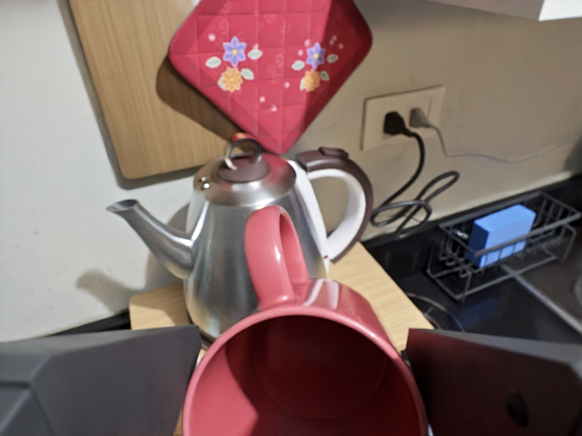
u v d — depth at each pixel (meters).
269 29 0.360
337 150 0.376
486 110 0.565
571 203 0.772
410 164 0.566
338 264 0.505
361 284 0.475
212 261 0.336
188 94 0.375
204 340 0.395
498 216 0.616
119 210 0.309
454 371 0.098
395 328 0.421
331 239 0.452
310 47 0.393
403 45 0.454
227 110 0.378
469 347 0.090
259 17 0.350
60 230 0.418
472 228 0.683
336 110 0.468
